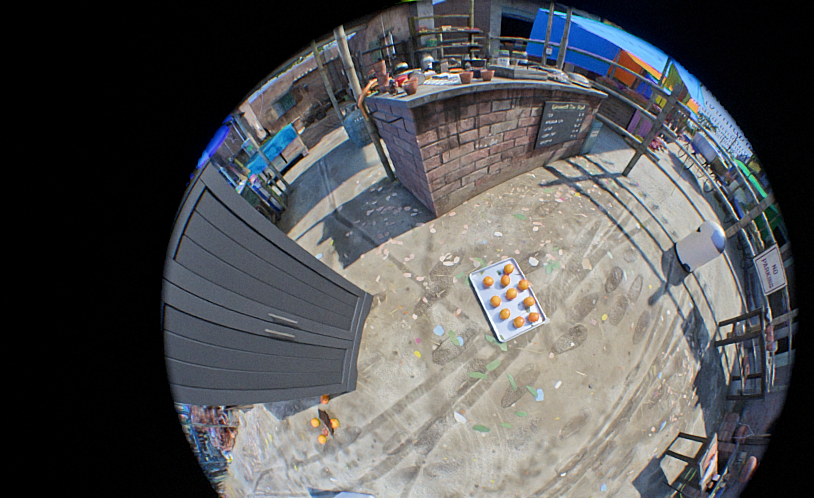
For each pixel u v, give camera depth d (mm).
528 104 704
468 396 998
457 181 1057
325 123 2185
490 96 573
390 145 903
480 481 874
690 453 778
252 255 290
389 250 1195
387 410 968
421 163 796
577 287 1145
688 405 920
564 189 1345
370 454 893
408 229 1232
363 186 1365
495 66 466
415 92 424
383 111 598
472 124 711
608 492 801
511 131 880
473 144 850
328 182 1427
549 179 1373
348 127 1214
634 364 1030
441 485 861
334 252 1202
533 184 1348
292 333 513
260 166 1046
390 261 1175
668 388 976
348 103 2579
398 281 1143
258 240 299
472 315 1099
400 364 1033
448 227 1230
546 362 1041
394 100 432
